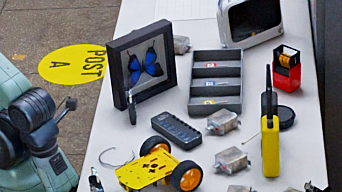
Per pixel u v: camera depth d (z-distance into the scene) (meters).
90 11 4.682
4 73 1.978
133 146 2.079
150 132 2.118
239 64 2.321
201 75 2.286
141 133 2.117
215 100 2.197
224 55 2.344
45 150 2.008
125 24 2.541
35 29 4.571
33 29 4.573
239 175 1.966
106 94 2.261
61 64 4.278
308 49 2.363
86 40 4.445
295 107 2.156
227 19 2.325
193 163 1.908
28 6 4.777
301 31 2.440
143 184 1.888
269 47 2.385
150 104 2.211
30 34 4.534
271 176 1.949
